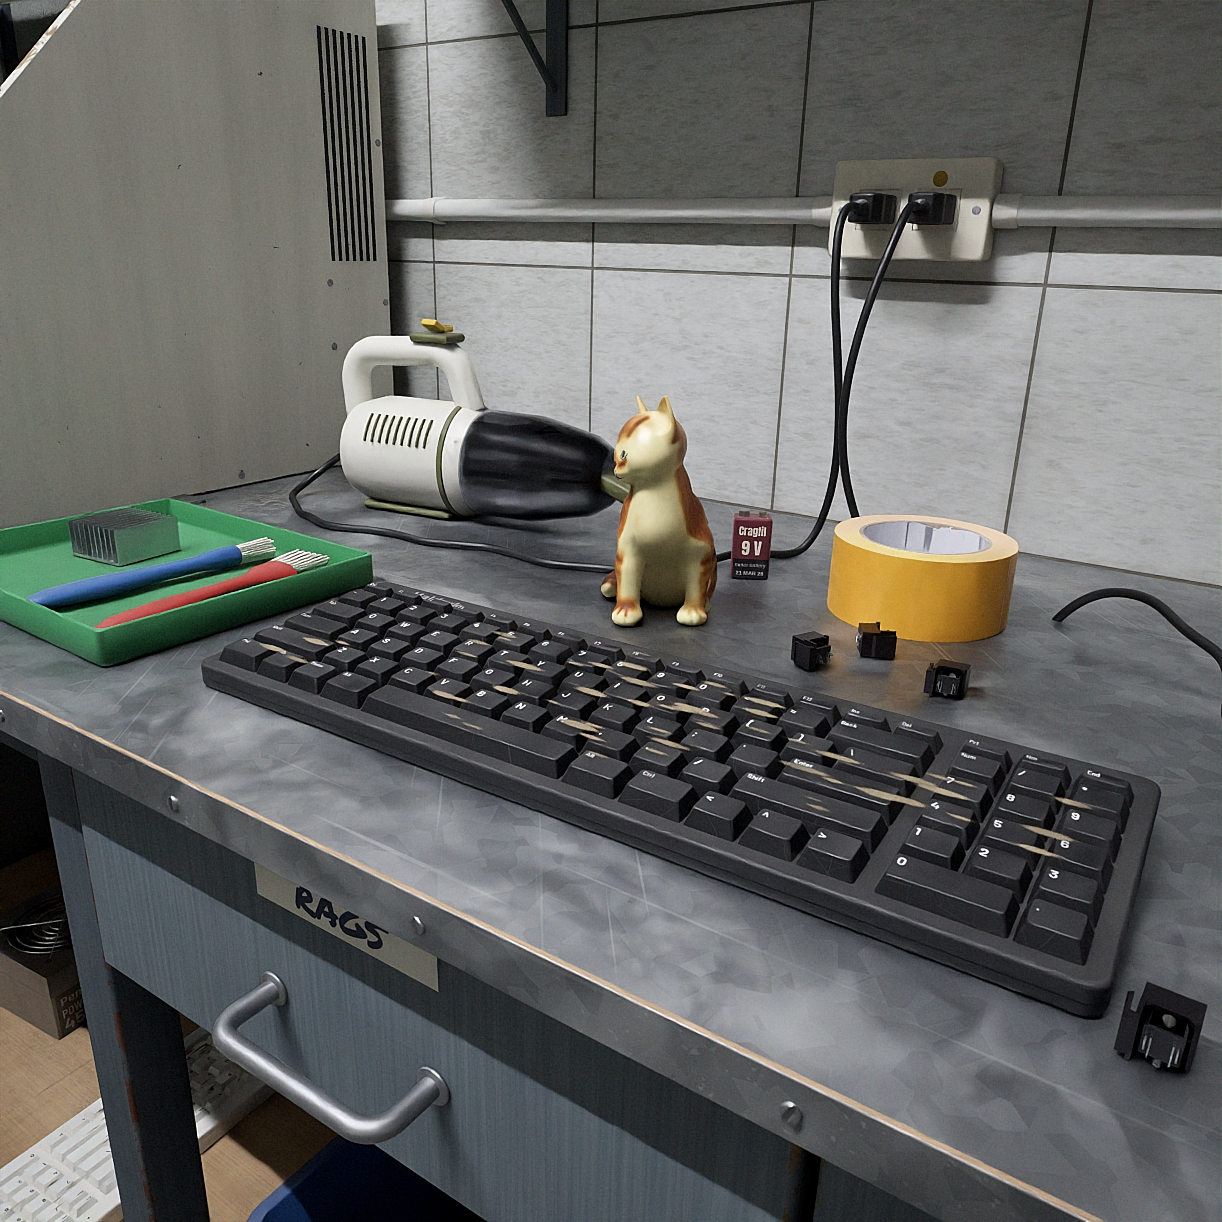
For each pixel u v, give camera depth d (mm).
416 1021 411
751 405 883
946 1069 285
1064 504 761
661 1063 307
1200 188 662
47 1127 1013
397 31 987
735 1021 300
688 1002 307
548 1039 367
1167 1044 282
